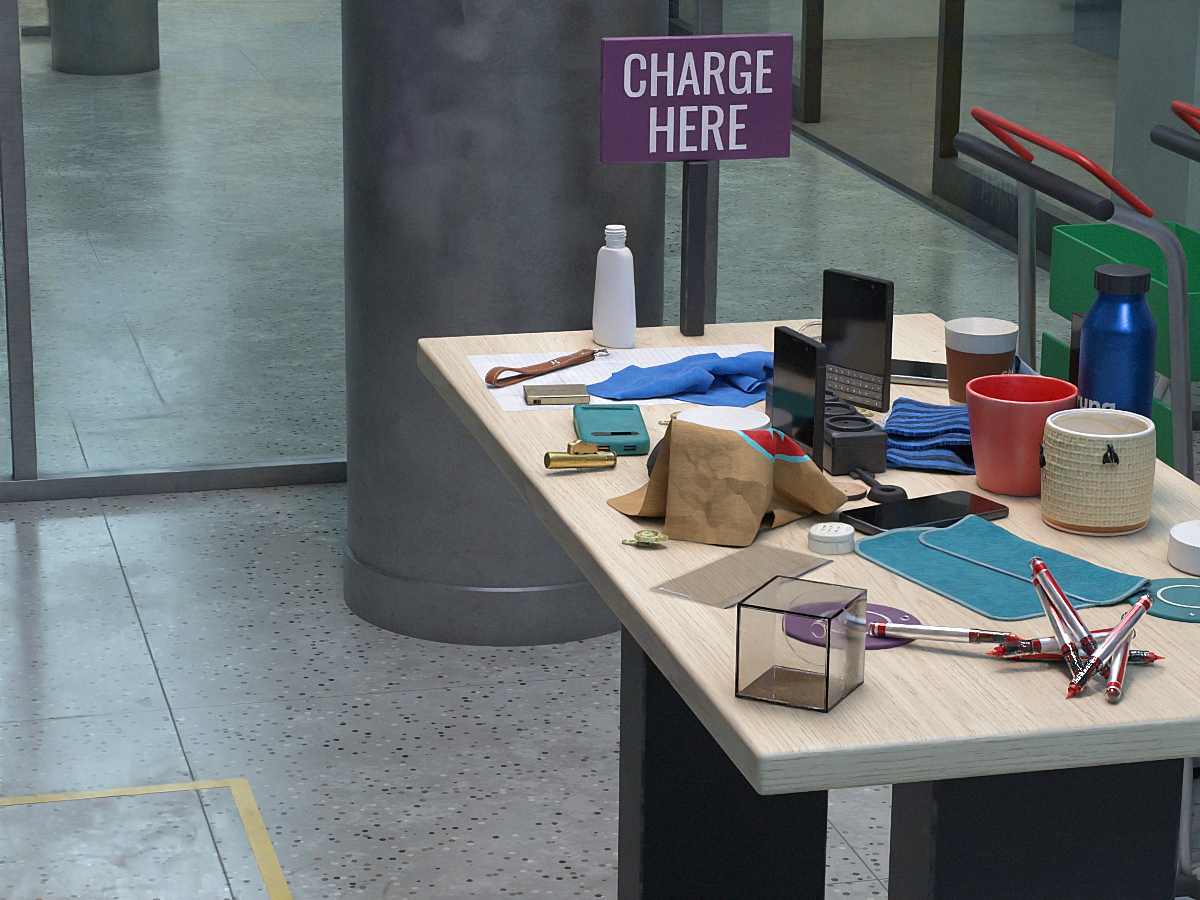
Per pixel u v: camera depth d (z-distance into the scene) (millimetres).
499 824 4505
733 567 2639
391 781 4661
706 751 3369
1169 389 7004
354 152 5189
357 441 5330
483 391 3204
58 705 4958
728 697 2331
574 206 5085
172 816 4520
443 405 5165
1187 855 4069
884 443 2917
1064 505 2740
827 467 2924
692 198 3404
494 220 5061
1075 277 4238
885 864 4381
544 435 3041
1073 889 2505
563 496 2839
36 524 5904
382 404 5237
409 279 5135
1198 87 7179
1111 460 2699
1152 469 2743
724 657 2418
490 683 5081
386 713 4941
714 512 2700
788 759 2226
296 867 4346
